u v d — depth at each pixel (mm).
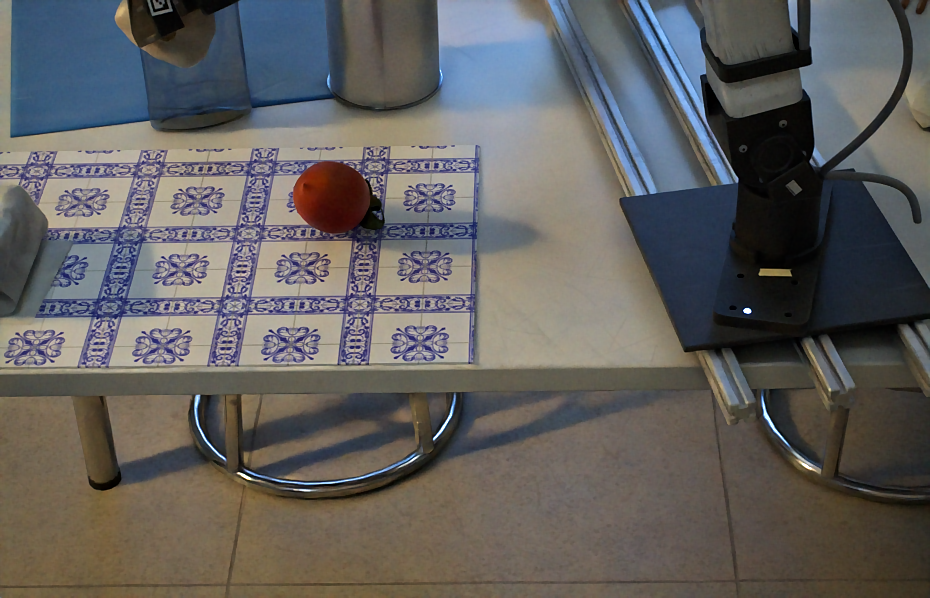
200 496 2345
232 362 1387
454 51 1751
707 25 1308
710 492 2324
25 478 2380
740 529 2271
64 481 2374
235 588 2216
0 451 2423
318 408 2474
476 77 1712
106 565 2252
